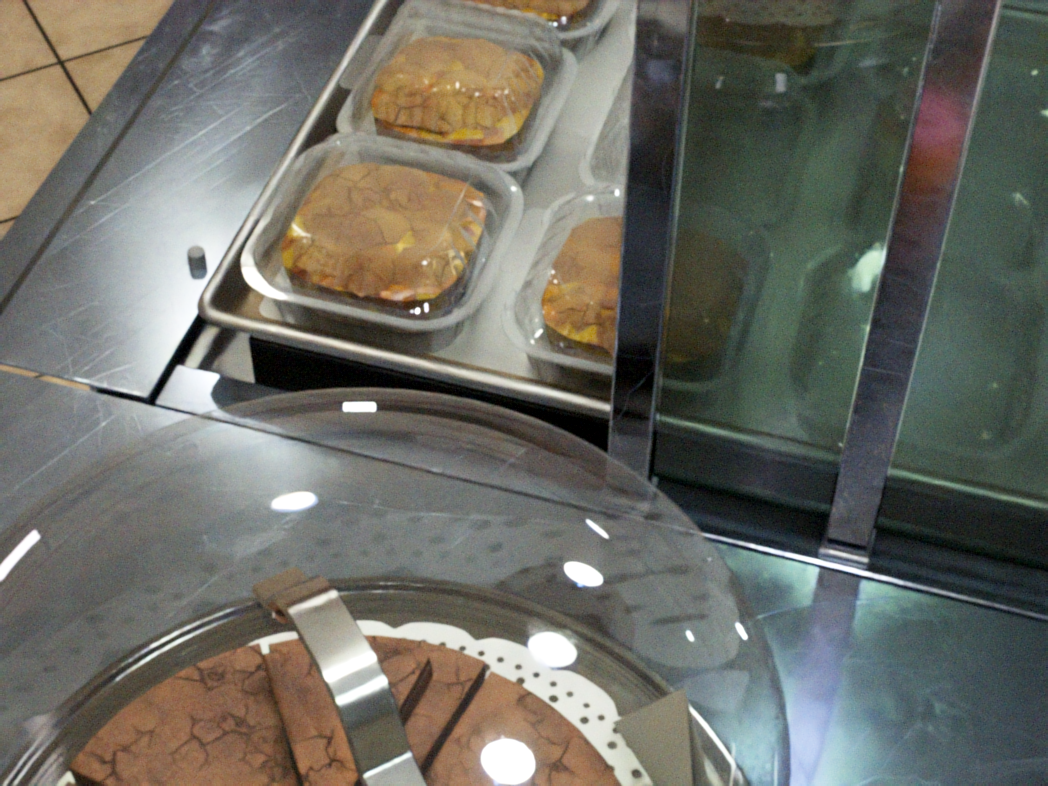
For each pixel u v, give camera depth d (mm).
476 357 1116
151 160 1264
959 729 969
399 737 562
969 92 795
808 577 1034
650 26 819
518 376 1106
